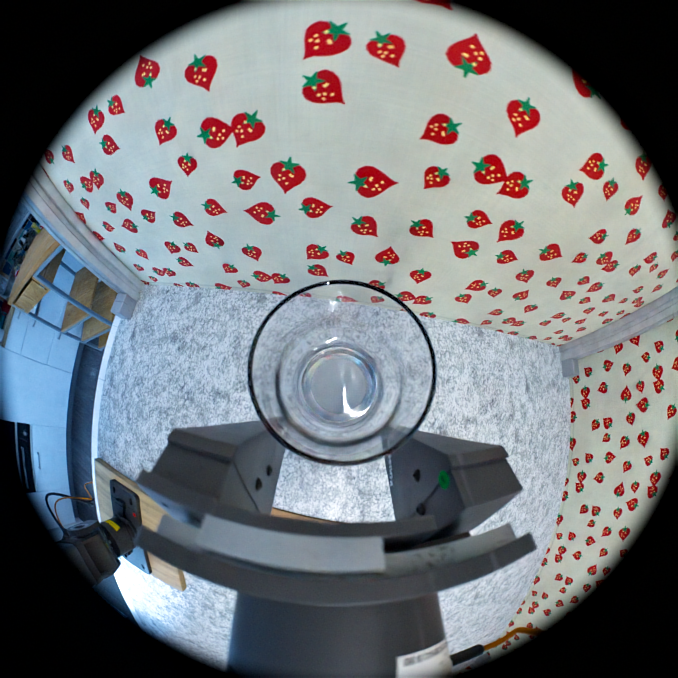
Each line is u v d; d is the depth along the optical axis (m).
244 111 0.079
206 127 0.084
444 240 0.184
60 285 0.627
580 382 0.309
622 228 0.071
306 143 0.109
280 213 0.176
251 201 0.161
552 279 0.186
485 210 0.138
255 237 0.208
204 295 0.316
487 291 0.247
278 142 0.107
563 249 0.139
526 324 0.308
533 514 0.240
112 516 0.135
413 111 0.079
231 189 0.145
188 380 0.271
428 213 0.158
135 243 0.195
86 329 0.825
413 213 0.162
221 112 0.076
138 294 0.295
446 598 0.177
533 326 0.309
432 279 0.248
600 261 0.123
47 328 0.542
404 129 0.092
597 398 0.249
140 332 0.281
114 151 0.065
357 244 0.210
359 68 0.055
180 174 0.119
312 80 0.064
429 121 0.083
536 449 0.287
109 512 0.144
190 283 0.307
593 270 0.140
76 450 0.699
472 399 0.308
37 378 0.425
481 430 0.293
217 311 0.310
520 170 0.092
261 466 0.076
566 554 0.137
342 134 0.102
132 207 0.137
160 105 0.051
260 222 0.187
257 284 0.303
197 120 0.076
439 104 0.069
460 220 0.157
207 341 0.293
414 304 0.313
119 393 0.241
